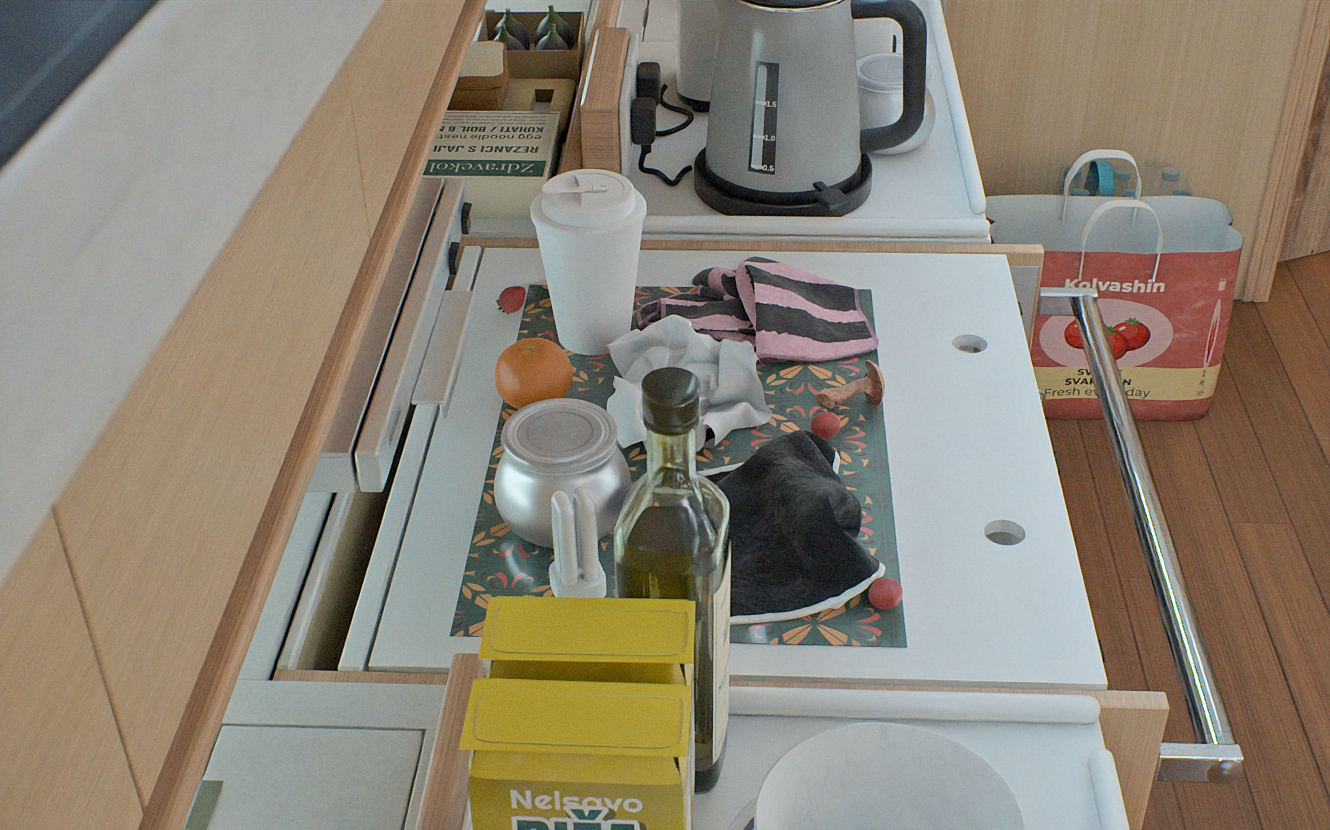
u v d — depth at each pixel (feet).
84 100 0.726
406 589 3.899
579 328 4.637
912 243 5.210
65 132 0.710
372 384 3.644
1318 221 10.849
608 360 4.679
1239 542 8.590
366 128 3.778
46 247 0.709
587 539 3.649
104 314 0.896
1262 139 9.895
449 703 3.408
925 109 5.605
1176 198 9.347
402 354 3.740
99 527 2.254
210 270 2.701
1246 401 9.625
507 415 4.466
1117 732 3.604
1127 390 9.365
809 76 5.086
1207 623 8.092
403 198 4.082
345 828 3.289
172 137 0.872
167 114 0.829
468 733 2.751
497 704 2.805
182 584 2.590
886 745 3.199
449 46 4.851
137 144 0.795
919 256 5.143
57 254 0.725
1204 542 8.593
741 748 3.472
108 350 0.922
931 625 3.774
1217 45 9.565
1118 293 8.981
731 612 3.800
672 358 4.492
